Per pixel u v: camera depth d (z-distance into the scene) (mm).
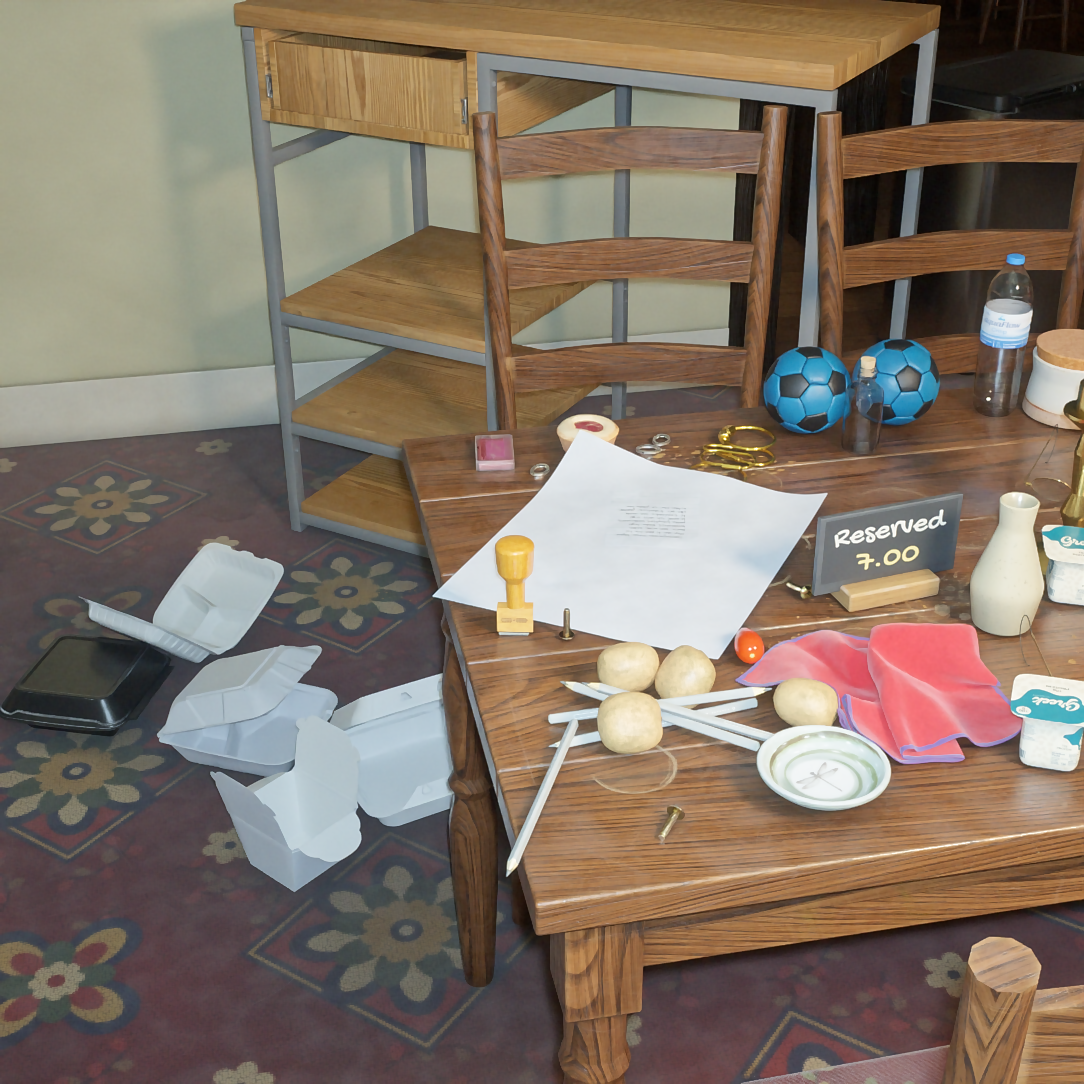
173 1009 1969
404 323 2724
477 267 2978
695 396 3622
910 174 2656
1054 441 1674
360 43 2793
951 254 2083
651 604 1383
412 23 2450
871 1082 1279
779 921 1164
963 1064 698
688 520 1517
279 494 3204
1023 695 1171
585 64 2339
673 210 3460
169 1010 1968
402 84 2503
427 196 3183
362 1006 1971
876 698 1251
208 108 3161
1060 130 2038
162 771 2397
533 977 2013
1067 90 3500
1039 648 1269
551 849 1100
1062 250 2100
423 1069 1882
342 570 2931
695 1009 1963
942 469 1618
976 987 668
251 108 2673
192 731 2446
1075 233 2089
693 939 1155
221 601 2764
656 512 1533
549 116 2664
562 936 1116
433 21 2449
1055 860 1191
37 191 3171
